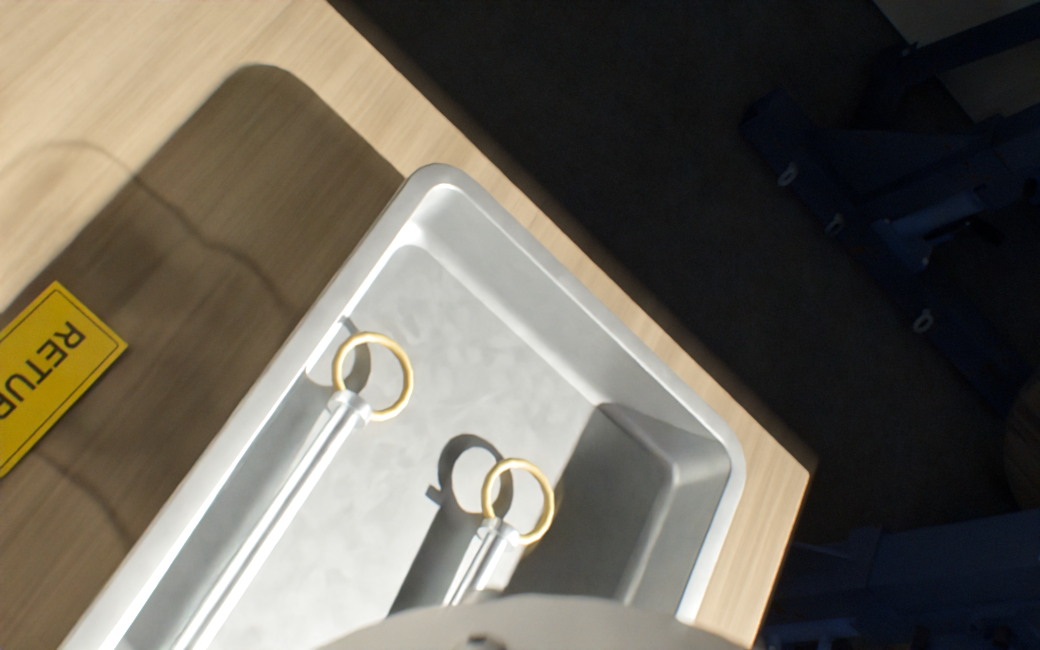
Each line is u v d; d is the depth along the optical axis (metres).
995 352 2.305
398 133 0.540
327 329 0.441
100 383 0.424
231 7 0.505
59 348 0.417
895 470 2.132
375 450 0.479
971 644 1.396
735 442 0.557
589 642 0.103
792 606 1.546
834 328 2.147
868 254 2.231
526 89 1.848
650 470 0.568
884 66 2.446
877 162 2.110
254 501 0.442
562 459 0.537
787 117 2.114
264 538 0.427
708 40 2.173
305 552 0.448
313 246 0.495
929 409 2.252
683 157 2.031
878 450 2.119
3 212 0.421
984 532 1.348
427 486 0.489
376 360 0.492
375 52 0.546
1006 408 2.374
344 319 0.489
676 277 1.930
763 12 2.308
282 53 0.514
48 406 0.409
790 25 2.352
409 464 0.487
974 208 2.054
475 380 0.520
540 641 0.103
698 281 1.960
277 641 0.431
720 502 0.540
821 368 2.090
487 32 1.833
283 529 0.435
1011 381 2.313
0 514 0.391
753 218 2.098
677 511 0.556
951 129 2.619
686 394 0.547
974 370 2.335
